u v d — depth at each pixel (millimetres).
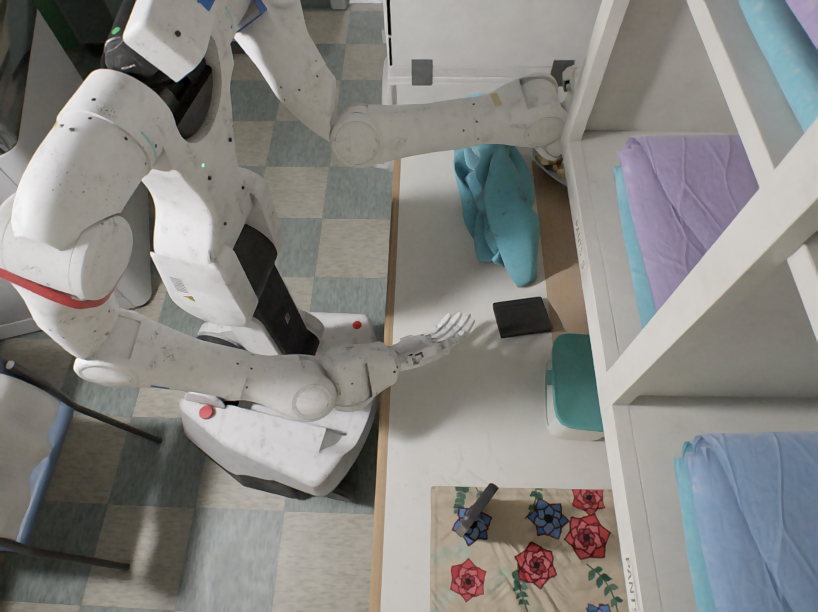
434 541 906
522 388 1036
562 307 1119
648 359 493
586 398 912
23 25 1610
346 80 2821
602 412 617
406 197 1273
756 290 387
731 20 423
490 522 918
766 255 329
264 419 1550
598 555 889
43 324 628
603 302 652
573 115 758
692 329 421
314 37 3006
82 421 1946
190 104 653
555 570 879
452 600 862
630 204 673
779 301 400
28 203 500
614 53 681
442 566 886
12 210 516
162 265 869
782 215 308
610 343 626
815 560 458
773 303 403
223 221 824
